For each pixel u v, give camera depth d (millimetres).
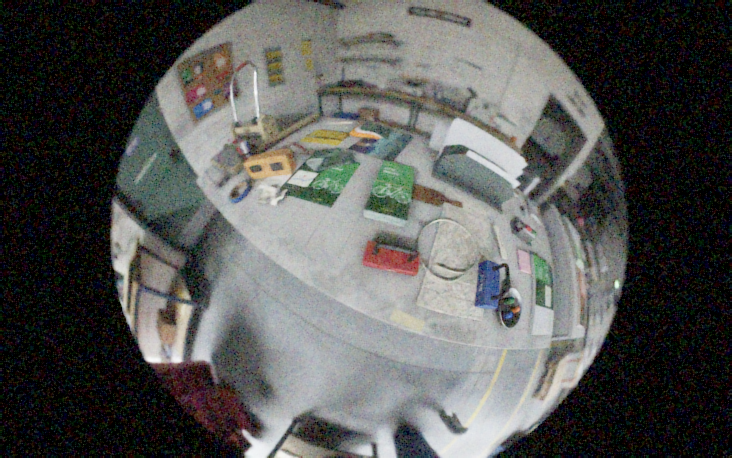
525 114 824
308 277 266
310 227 322
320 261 285
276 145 524
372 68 1382
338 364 708
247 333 702
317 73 1271
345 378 651
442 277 278
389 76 1450
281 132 522
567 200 846
